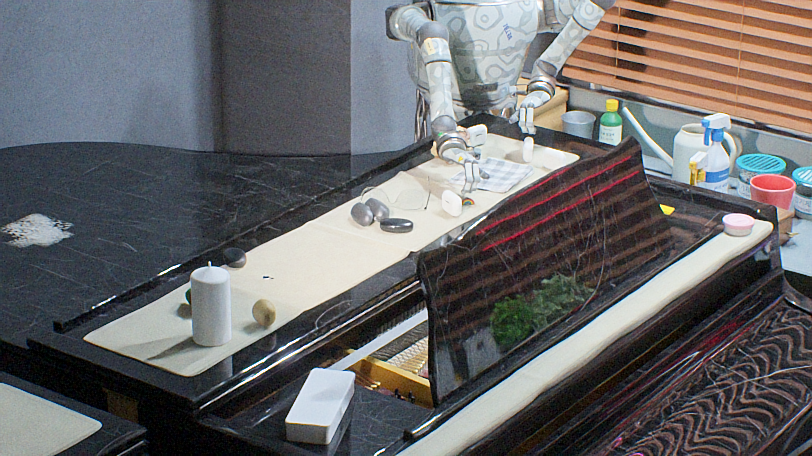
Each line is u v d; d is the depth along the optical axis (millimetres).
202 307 3595
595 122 5398
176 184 4397
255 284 3867
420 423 3468
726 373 4086
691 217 4353
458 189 4314
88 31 4872
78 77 4882
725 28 5034
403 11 4581
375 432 3467
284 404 3556
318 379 3564
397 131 5299
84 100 4918
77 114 4910
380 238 4076
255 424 3489
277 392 3597
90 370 3567
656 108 5271
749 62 5032
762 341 4219
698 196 4437
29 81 4747
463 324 3608
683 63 5147
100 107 4972
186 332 3674
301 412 3452
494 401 3571
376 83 5166
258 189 4375
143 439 3359
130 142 5095
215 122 5358
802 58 4939
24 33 4696
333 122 5149
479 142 4555
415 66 4820
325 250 4018
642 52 5211
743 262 4257
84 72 4895
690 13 5088
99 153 4564
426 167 4437
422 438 3449
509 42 4651
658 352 4328
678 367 4015
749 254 4238
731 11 5009
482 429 3479
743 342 4205
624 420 3859
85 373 3580
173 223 4199
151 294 3825
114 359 3575
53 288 3900
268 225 4135
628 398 3858
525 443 3961
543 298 3806
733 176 5199
